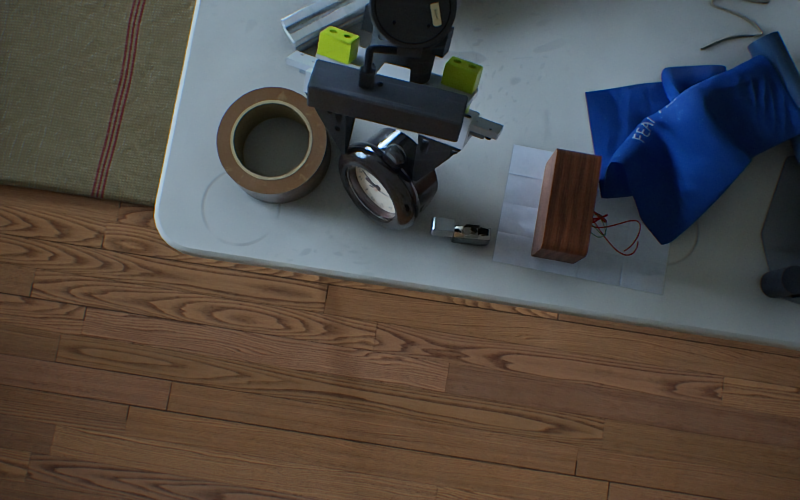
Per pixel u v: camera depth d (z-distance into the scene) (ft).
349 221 2.758
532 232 2.753
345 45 2.249
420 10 1.868
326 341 5.112
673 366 5.100
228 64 2.834
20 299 5.140
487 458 5.016
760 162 2.794
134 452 5.011
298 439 5.027
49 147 5.251
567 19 2.863
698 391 5.079
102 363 5.086
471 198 2.771
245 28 2.853
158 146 5.260
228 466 5.002
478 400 5.065
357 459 5.012
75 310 5.132
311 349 5.105
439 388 5.074
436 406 5.059
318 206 2.765
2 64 5.336
